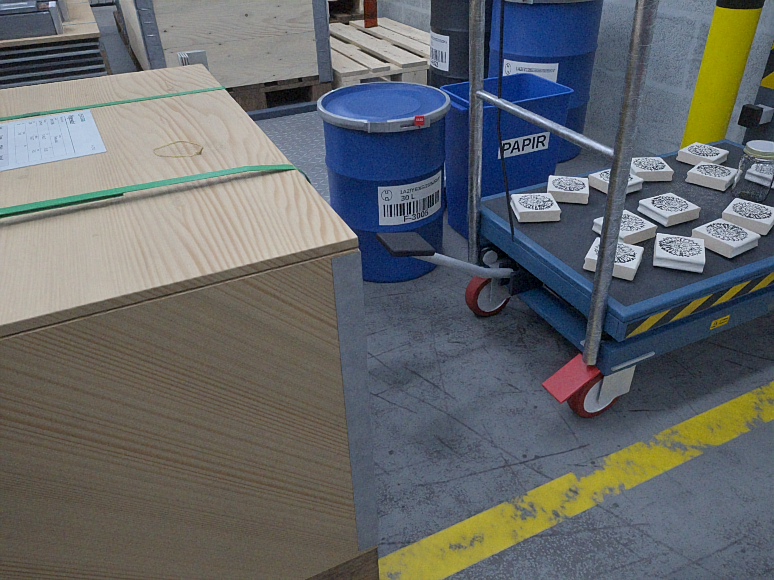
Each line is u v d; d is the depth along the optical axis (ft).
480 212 4.386
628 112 2.741
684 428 3.866
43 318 1.638
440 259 3.897
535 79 5.782
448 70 8.387
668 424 3.899
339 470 2.483
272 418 2.180
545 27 6.616
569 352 4.515
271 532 2.492
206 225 2.038
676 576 3.053
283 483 2.376
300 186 2.284
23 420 1.762
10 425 1.752
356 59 10.259
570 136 3.167
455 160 5.670
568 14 6.539
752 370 4.302
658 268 3.681
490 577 3.073
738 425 3.875
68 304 1.668
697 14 6.659
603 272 3.236
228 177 2.372
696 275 3.607
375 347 4.619
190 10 8.279
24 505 1.908
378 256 5.211
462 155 5.520
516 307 5.006
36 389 1.731
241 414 2.108
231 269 1.810
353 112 4.847
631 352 3.620
